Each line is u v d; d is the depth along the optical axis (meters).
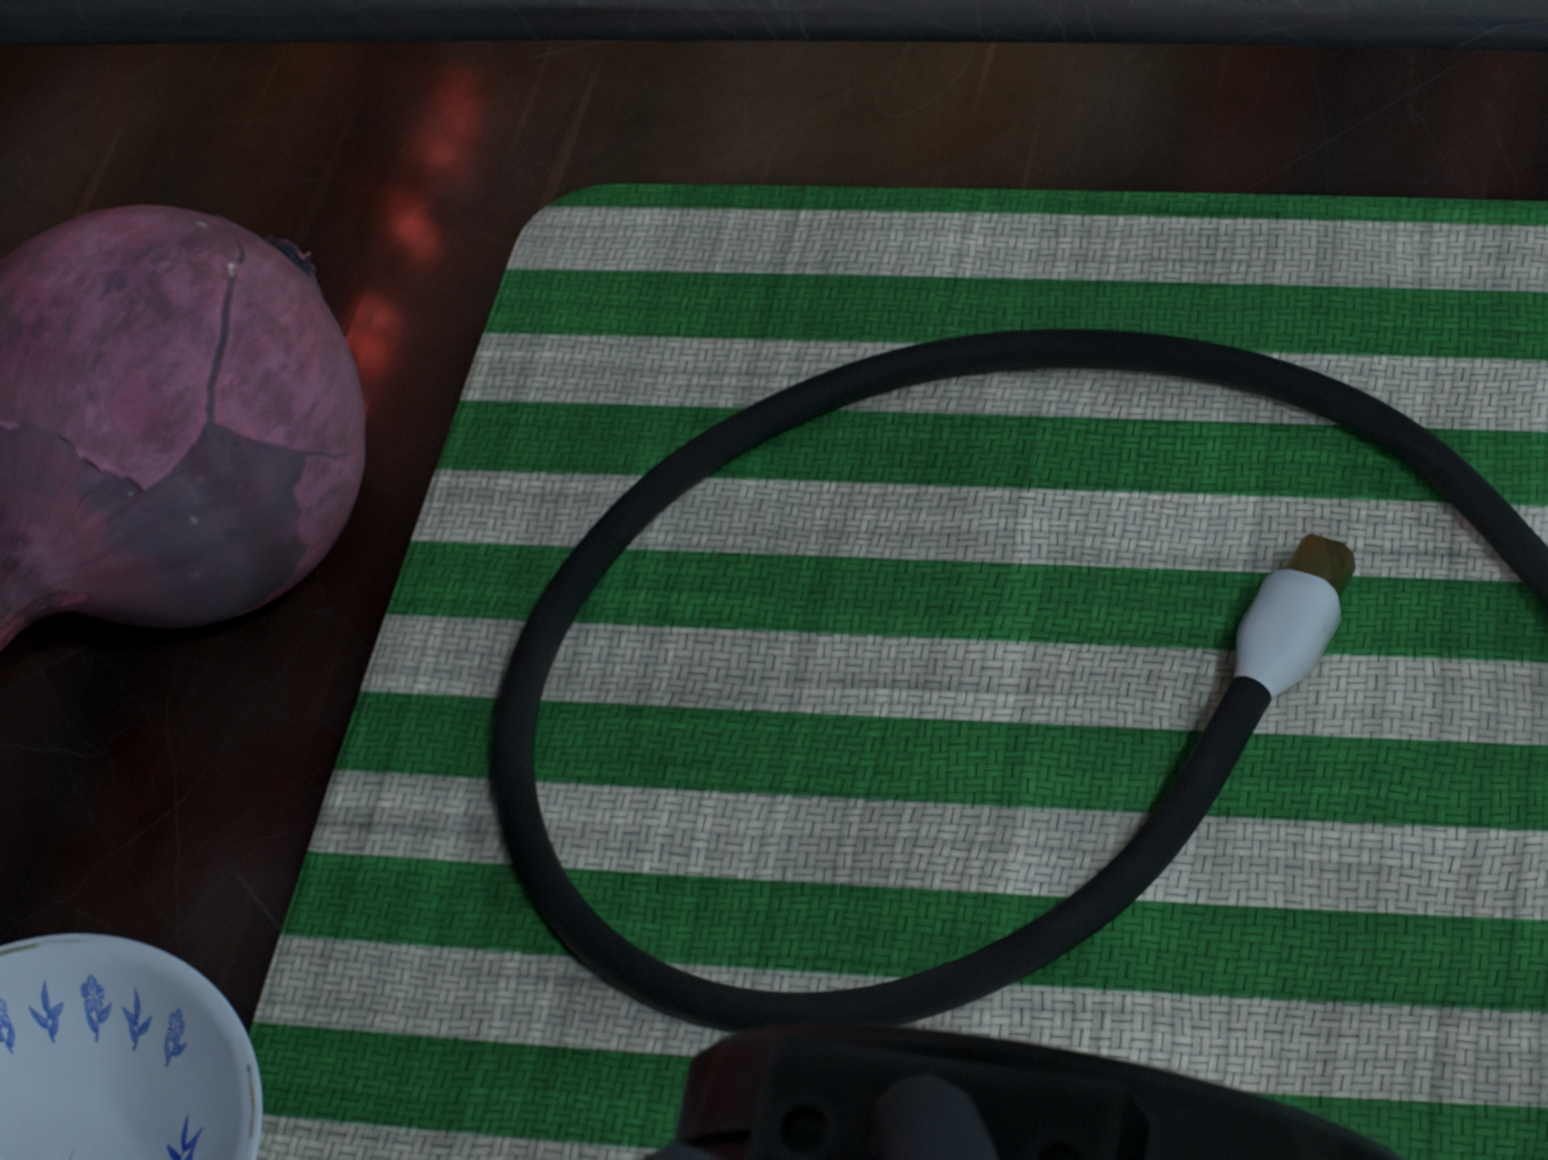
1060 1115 0.213
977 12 0.652
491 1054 0.505
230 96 0.654
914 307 0.601
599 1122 0.496
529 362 0.598
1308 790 0.529
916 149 0.630
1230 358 0.579
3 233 0.633
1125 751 0.535
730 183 0.627
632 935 0.518
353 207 0.630
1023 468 0.575
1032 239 0.610
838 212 0.618
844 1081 0.215
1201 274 0.602
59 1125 0.490
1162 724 0.538
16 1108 0.491
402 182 0.634
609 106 0.644
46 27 0.673
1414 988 0.504
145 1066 0.491
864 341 0.596
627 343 0.600
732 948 0.515
